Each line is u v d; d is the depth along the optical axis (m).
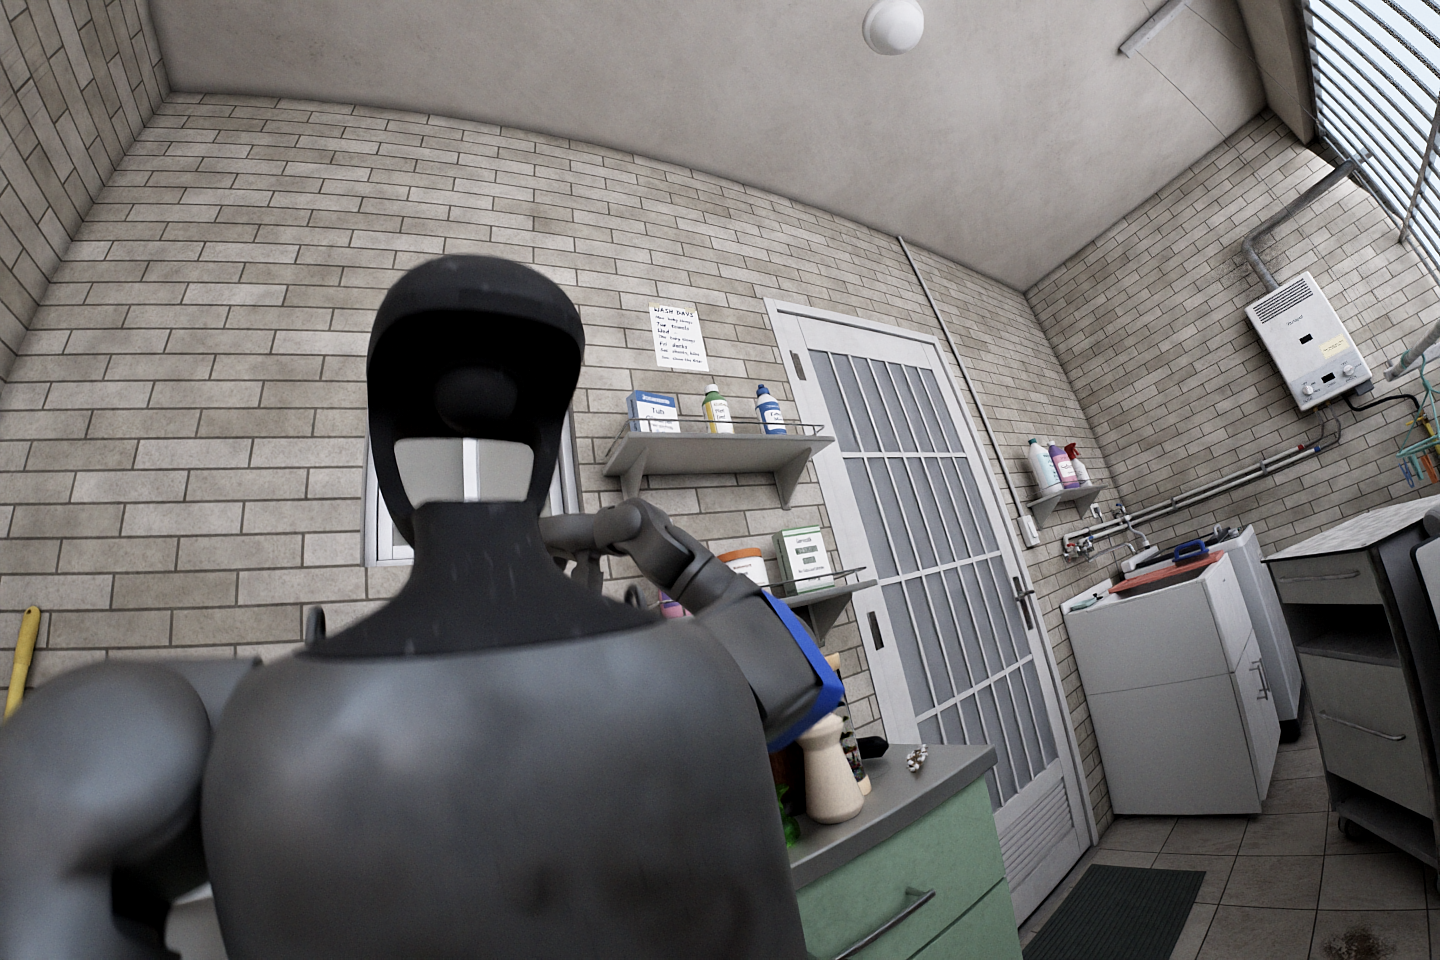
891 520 1.462
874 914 0.461
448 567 0.170
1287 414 1.706
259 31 0.817
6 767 0.058
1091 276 2.558
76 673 0.088
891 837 0.514
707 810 0.154
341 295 0.916
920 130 1.700
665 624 0.197
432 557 0.175
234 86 0.906
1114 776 1.445
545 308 0.211
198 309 0.738
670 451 1.018
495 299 0.196
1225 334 1.941
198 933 0.220
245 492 0.693
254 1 0.748
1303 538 1.640
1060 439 2.312
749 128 1.594
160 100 0.789
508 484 1.055
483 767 0.125
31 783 0.060
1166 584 1.744
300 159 0.971
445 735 0.124
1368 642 0.722
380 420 0.226
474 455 0.998
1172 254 2.131
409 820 0.107
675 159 1.660
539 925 0.110
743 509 1.202
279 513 0.714
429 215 1.104
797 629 0.296
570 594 0.183
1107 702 1.511
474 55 1.118
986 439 1.905
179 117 0.820
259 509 0.697
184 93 0.843
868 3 1.201
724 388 1.332
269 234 0.870
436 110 1.234
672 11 1.150
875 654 1.206
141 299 0.675
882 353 1.789
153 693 0.100
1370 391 1.376
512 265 0.213
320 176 0.985
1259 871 0.810
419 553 0.181
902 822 0.506
